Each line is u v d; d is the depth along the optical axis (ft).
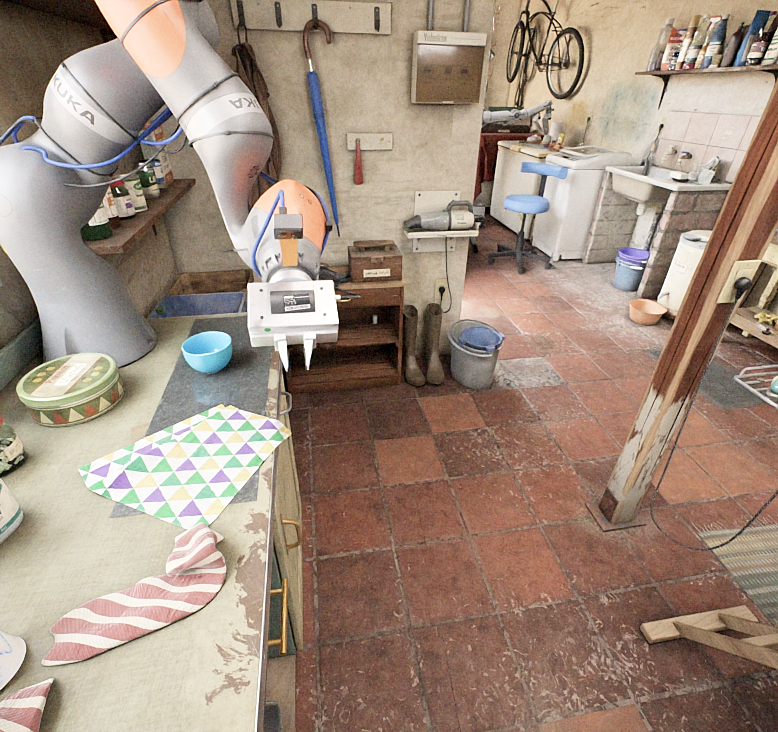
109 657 1.612
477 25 6.143
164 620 1.695
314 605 4.720
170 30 2.101
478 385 8.047
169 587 1.809
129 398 2.923
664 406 4.559
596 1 14.430
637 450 5.003
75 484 2.295
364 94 6.364
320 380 7.866
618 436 7.066
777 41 8.653
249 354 3.408
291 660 3.936
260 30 5.766
